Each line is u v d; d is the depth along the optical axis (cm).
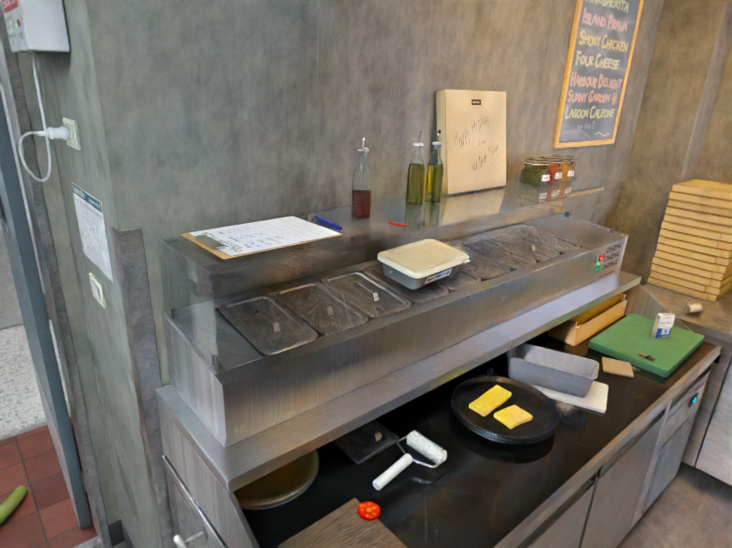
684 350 199.7
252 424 112.8
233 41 119.5
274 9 123.7
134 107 109.7
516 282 171.6
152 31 107.6
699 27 246.1
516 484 132.2
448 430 152.1
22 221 166.9
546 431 147.0
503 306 170.7
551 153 227.8
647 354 195.5
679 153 263.8
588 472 138.6
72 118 126.7
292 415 121.7
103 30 101.8
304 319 130.2
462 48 170.6
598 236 220.8
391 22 148.0
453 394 162.5
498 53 183.5
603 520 170.5
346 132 149.1
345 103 145.8
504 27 181.4
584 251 202.2
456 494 128.2
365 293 148.0
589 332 212.9
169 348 127.7
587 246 207.3
